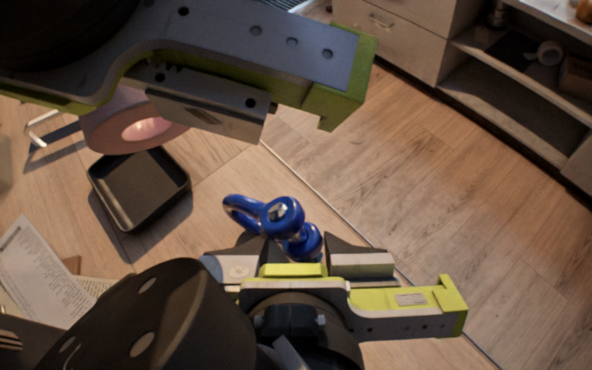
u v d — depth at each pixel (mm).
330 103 92
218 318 63
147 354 52
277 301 151
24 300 297
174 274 79
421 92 1585
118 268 309
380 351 240
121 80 91
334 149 1479
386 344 242
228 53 82
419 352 235
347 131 1522
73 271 309
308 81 85
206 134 381
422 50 1380
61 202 364
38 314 287
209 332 59
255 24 83
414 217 1258
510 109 1335
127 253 316
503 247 1139
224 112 96
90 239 331
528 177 1264
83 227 340
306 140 1528
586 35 779
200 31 81
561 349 919
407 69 1533
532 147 1225
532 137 1246
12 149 433
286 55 84
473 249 1156
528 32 1231
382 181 1361
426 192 1305
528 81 1088
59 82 74
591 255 1053
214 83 92
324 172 1425
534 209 1190
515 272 1084
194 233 317
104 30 72
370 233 1253
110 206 334
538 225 1155
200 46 81
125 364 53
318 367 116
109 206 331
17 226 355
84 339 73
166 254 309
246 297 159
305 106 99
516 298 1038
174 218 329
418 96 1574
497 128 1362
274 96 101
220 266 191
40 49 64
